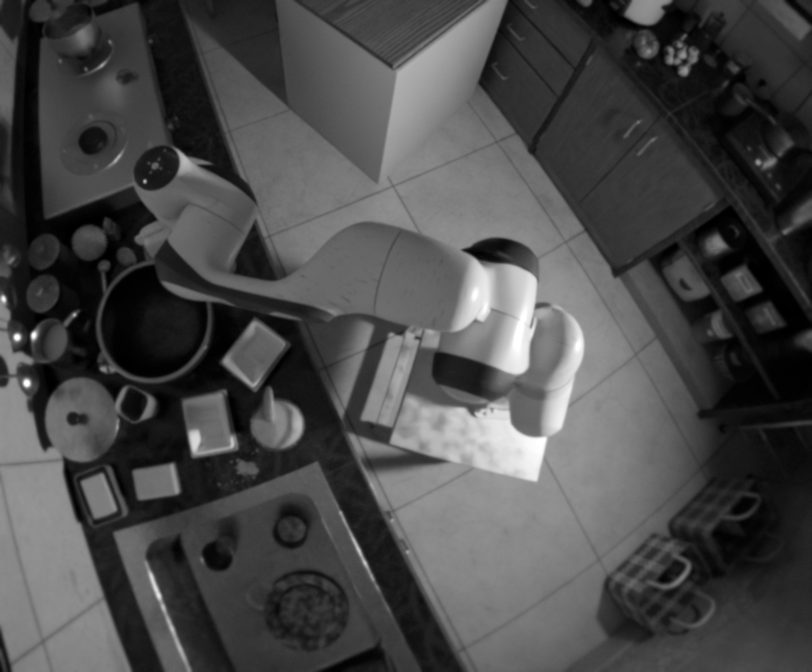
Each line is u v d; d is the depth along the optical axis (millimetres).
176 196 562
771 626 666
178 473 741
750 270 1243
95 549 636
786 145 1057
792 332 1135
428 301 450
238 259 999
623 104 1471
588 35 1491
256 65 2454
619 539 1208
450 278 452
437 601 1137
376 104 1633
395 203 2011
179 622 594
